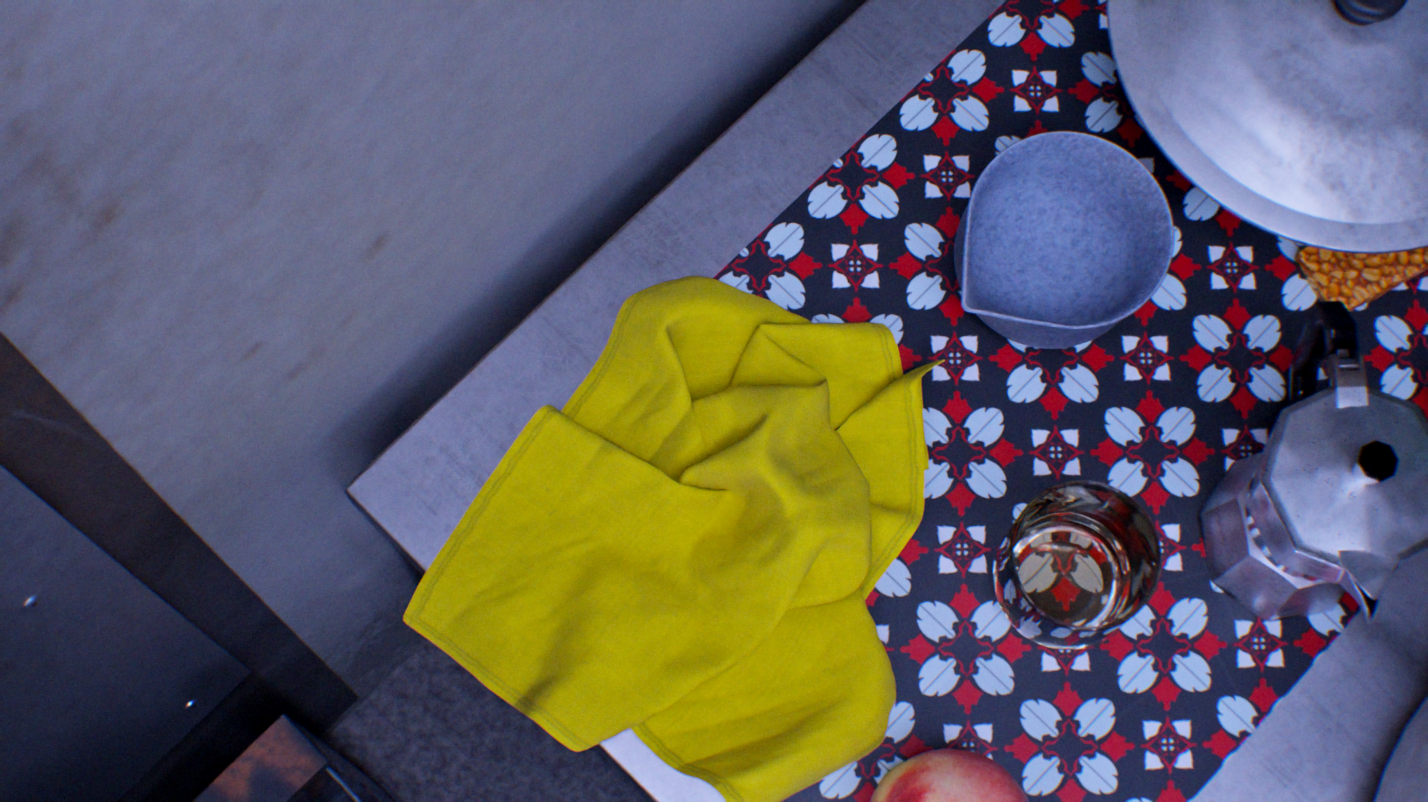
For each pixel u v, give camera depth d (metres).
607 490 1.120
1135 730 1.102
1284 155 1.018
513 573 1.116
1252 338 1.163
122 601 1.070
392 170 0.949
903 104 1.197
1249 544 1.074
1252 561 1.077
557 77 1.022
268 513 1.170
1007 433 1.145
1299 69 1.019
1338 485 0.994
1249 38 1.025
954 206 1.181
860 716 1.078
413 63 0.880
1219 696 1.108
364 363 1.112
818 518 1.073
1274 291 1.171
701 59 1.172
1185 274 1.173
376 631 1.571
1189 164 1.027
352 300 1.030
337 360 1.076
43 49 0.651
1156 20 1.042
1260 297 1.170
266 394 1.032
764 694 1.102
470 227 1.084
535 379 1.150
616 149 1.174
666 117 1.201
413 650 1.718
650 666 1.095
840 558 1.096
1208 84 1.027
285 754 1.249
